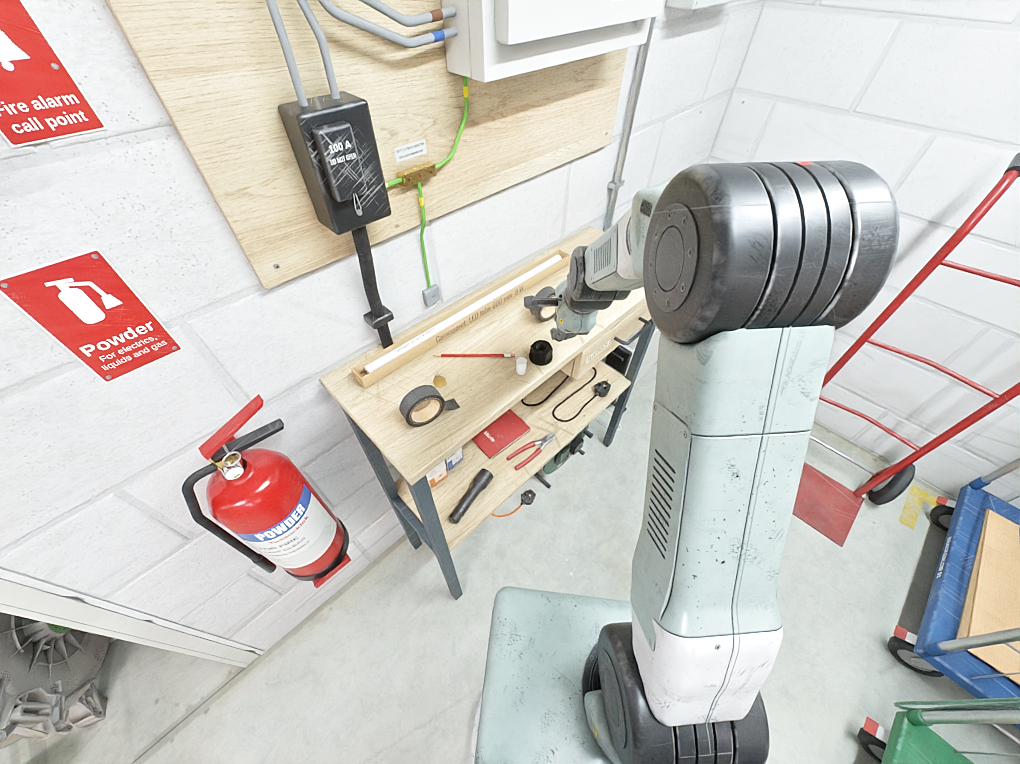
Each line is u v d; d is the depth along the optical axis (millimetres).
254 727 1138
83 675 1099
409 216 742
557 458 1516
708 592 268
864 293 202
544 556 1449
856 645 1274
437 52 617
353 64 548
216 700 1178
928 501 1593
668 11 963
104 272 495
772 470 242
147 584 799
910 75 1119
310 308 722
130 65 422
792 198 190
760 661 281
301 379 792
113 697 1181
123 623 811
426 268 853
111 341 539
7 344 472
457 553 1454
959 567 1242
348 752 1105
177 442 683
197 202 525
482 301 936
